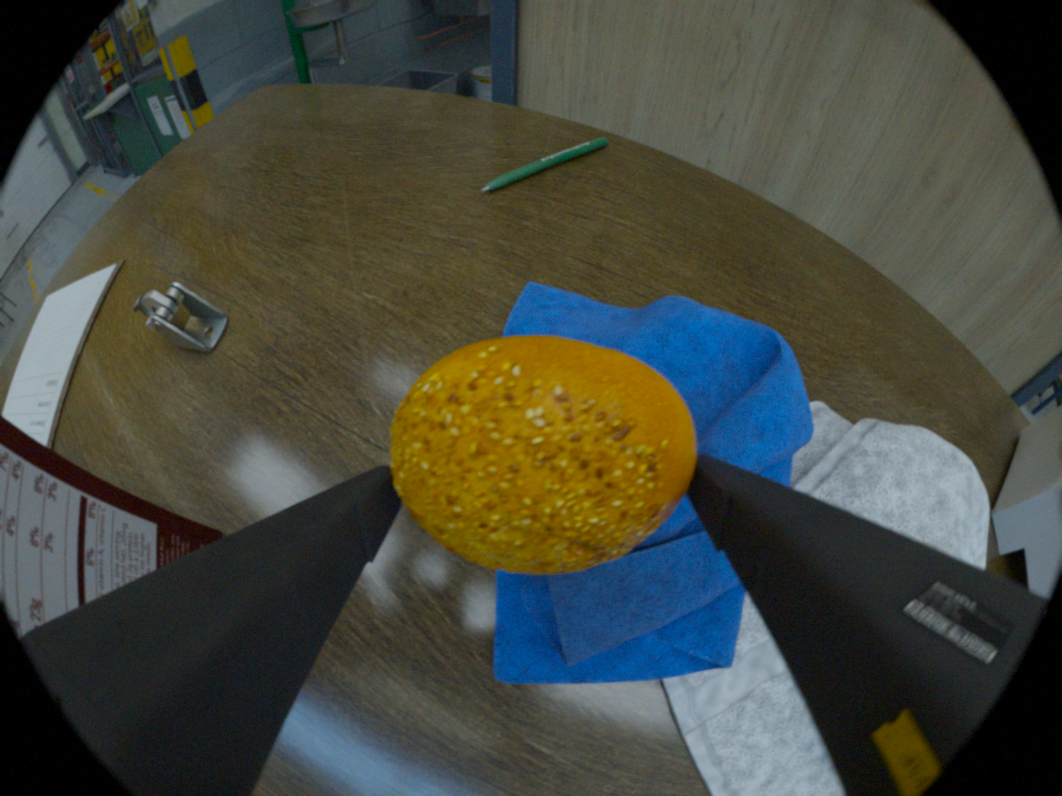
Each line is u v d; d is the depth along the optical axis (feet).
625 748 0.475
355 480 0.320
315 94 1.422
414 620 0.569
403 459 0.294
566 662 0.501
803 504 0.219
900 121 0.899
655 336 0.644
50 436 0.626
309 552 0.210
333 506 0.264
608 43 1.369
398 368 0.766
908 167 1.027
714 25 1.071
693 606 0.494
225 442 0.683
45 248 6.085
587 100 1.683
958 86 0.548
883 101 0.889
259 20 2.579
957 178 0.862
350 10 2.428
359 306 0.831
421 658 0.542
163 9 1.417
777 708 0.475
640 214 0.991
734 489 0.267
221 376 0.748
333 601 0.225
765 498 0.238
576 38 1.407
